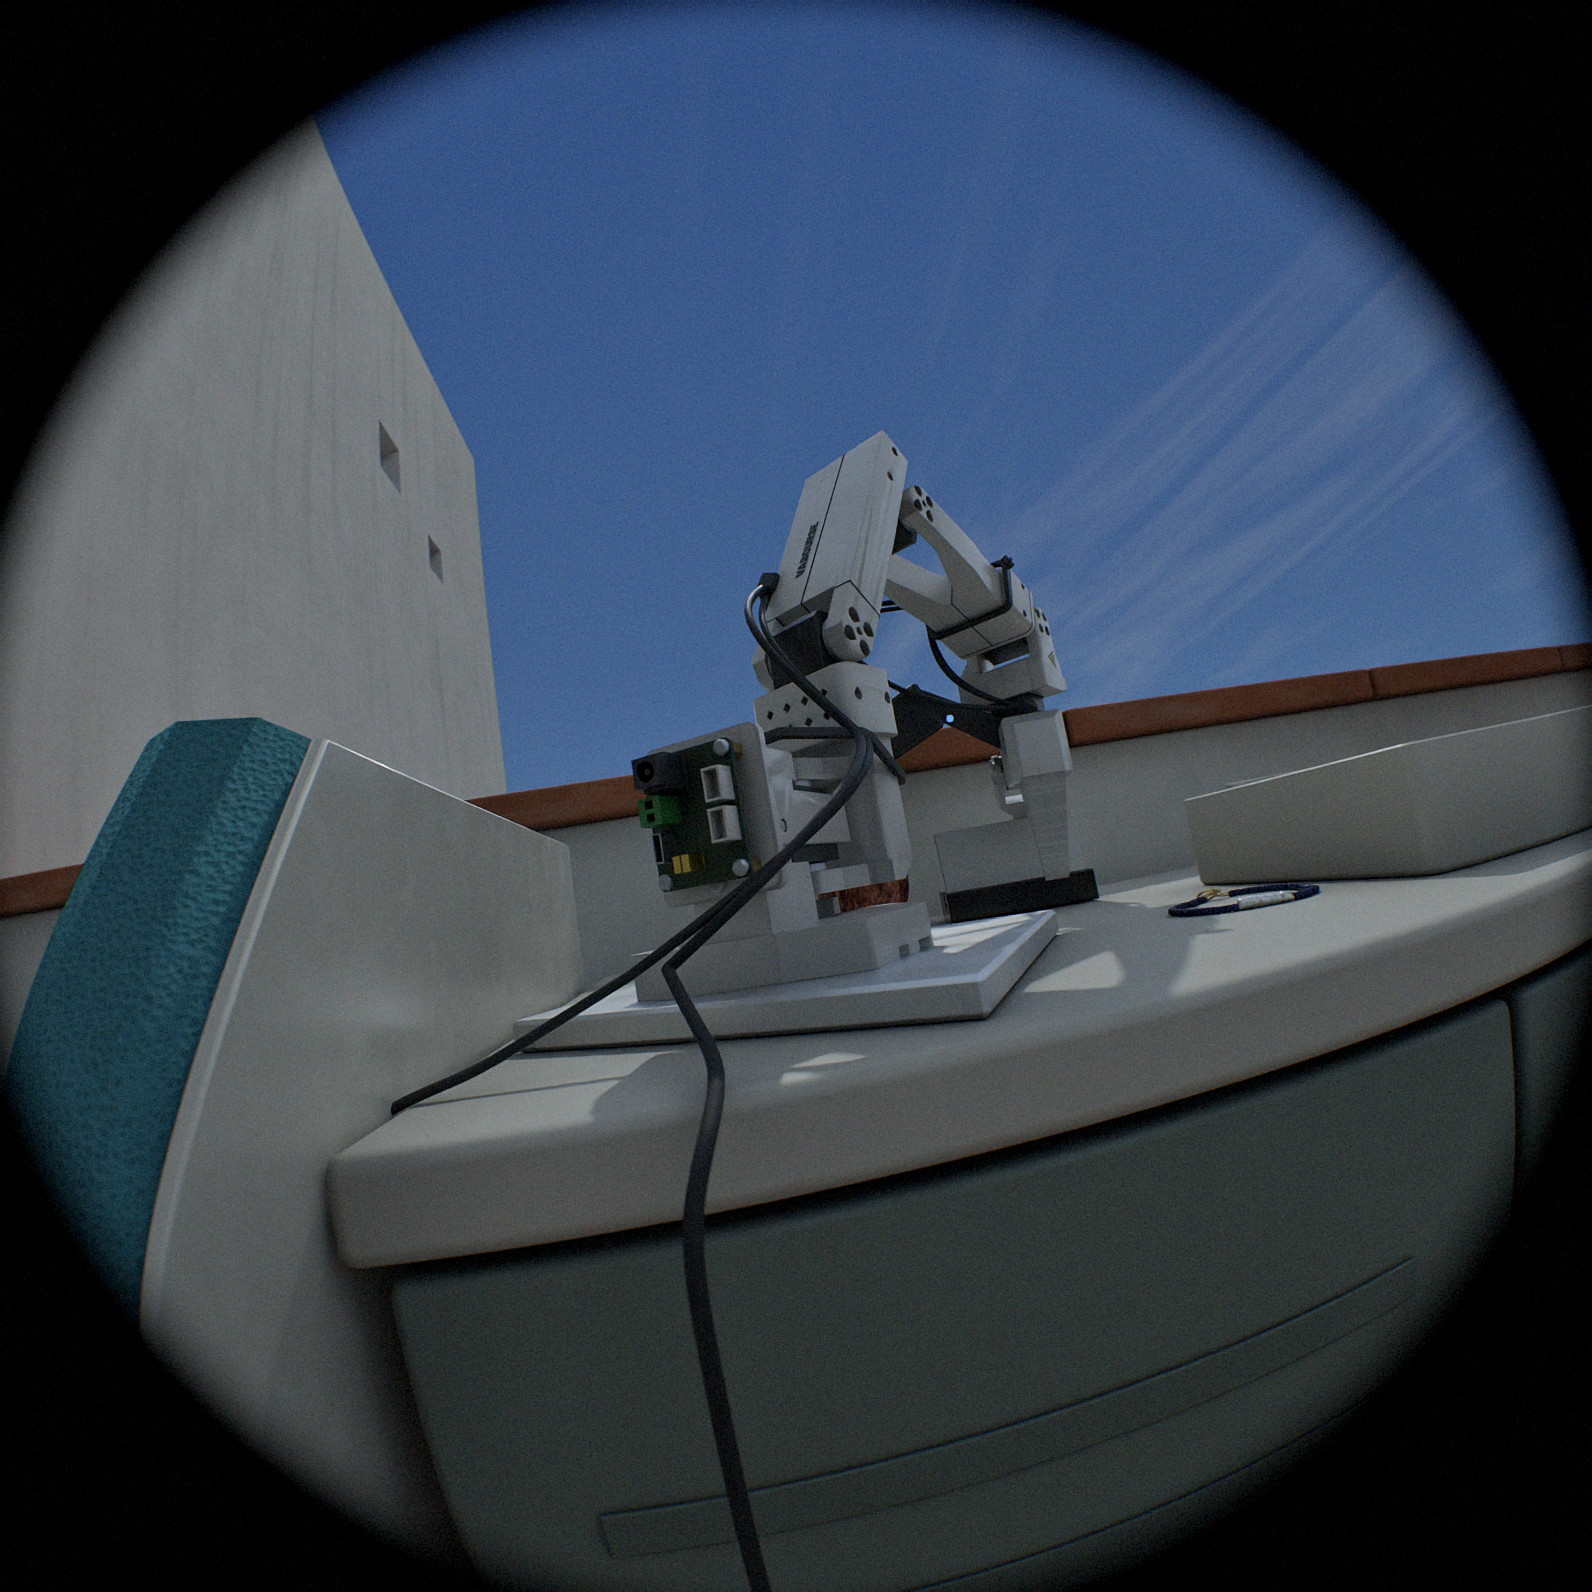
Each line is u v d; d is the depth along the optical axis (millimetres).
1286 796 317
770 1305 144
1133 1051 154
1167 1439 147
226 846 131
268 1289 113
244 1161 112
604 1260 143
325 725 1396
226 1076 110
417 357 2274
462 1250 136
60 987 108
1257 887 311
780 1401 141
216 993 115
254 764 143
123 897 120
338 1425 126
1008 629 437
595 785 562
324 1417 121
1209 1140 158
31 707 663
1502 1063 169
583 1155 140
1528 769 241
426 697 2026
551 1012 246
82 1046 102
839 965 214
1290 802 315
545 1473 134
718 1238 146
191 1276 93
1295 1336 152
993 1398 145
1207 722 627
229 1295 102
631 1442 137
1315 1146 161
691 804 219
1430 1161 163
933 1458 141
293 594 1320
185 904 121
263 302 1241
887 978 190
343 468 1610
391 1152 138
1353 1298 155
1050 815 428
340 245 1638
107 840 128
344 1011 154
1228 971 168
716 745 213
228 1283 102
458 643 2416
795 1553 136
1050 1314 149
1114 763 630
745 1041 195
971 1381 146
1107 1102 152
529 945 324
